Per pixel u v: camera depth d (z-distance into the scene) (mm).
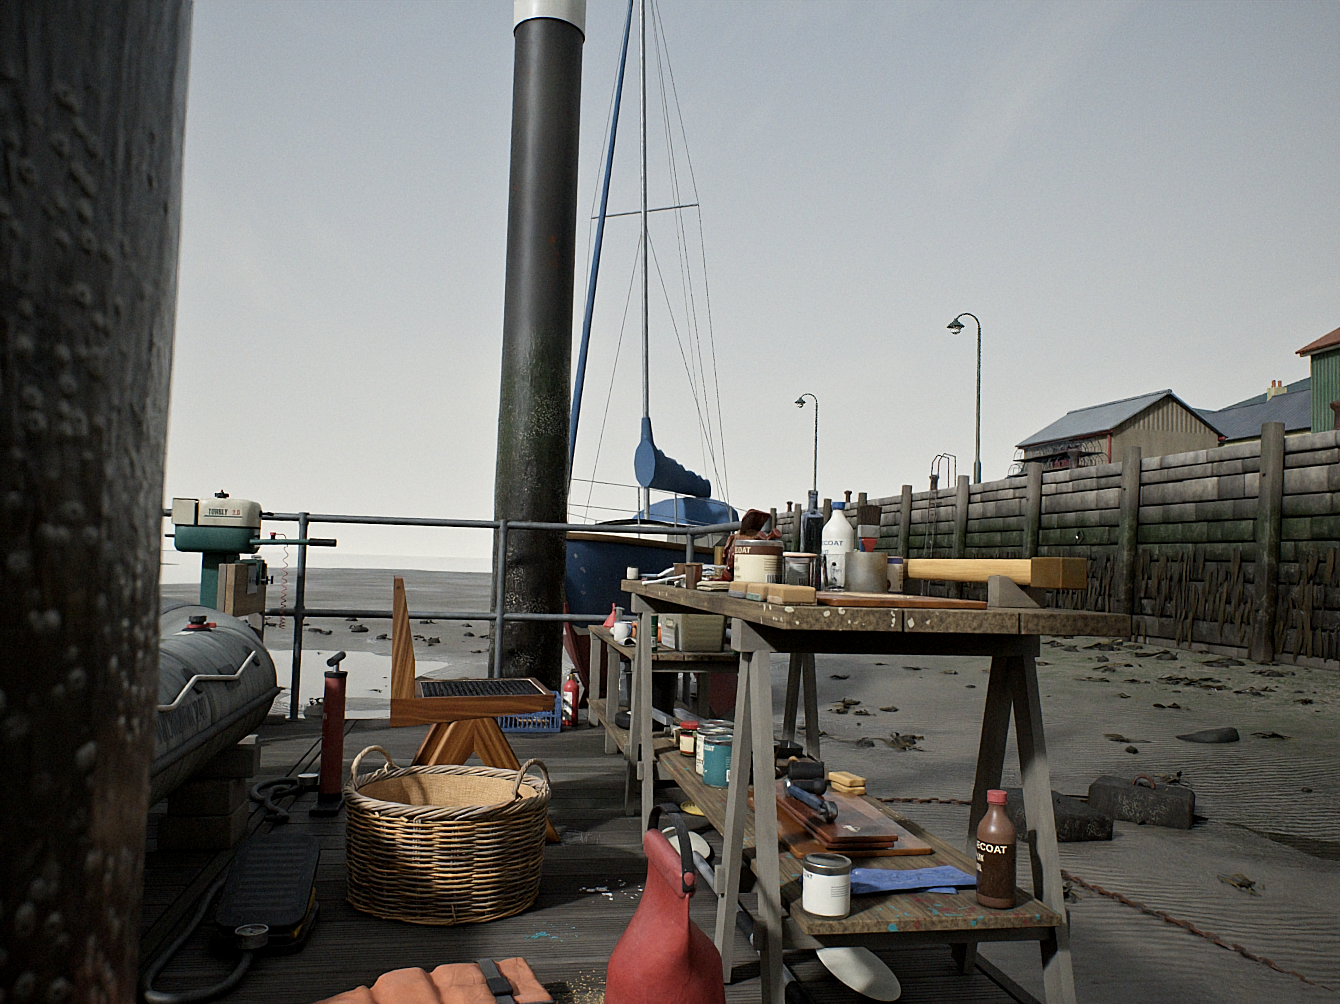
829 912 1693
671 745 3269
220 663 2516
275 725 4964
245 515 4652
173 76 395
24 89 312
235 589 4438
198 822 2875
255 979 2023
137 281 372
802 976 2121
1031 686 1950
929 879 1871
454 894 2347
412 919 2349
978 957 2254
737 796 1986
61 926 329
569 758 4378
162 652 2273
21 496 312
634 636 4472
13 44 309
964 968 2152
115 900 369
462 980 1857
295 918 2171
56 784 325
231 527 4634
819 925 1683
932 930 1717
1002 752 2065
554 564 5604
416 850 2341
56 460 326
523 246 5658
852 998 2018
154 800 2001
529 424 5575
